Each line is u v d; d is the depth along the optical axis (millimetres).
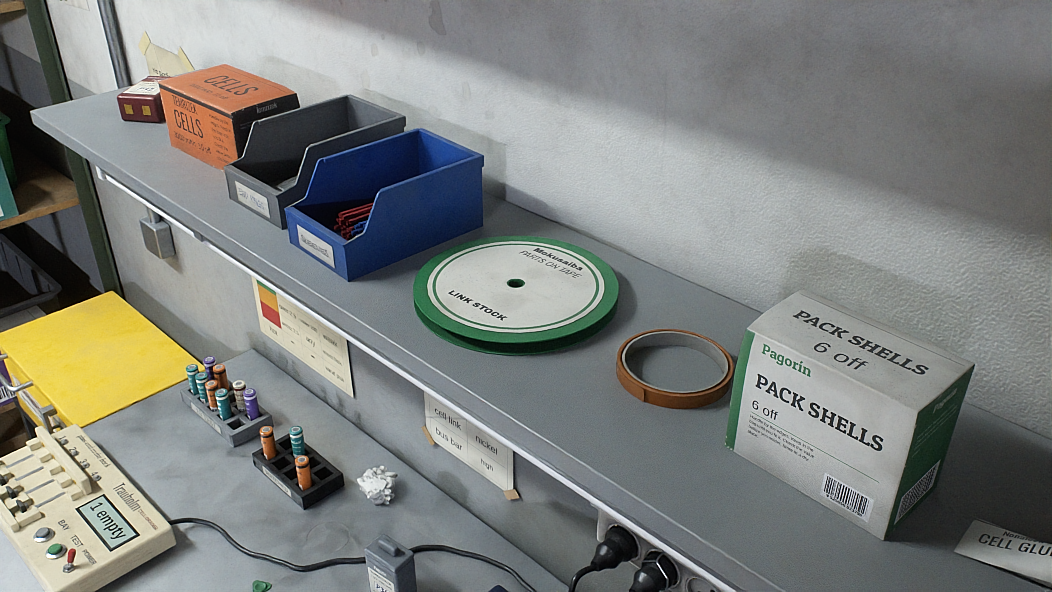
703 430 646
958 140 607
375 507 1274
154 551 1184
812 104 673
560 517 1119
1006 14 558
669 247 826
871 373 537
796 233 724
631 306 785
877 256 682
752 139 721
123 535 1175
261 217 930
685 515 576
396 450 1367
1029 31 553
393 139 915
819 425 562
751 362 585
